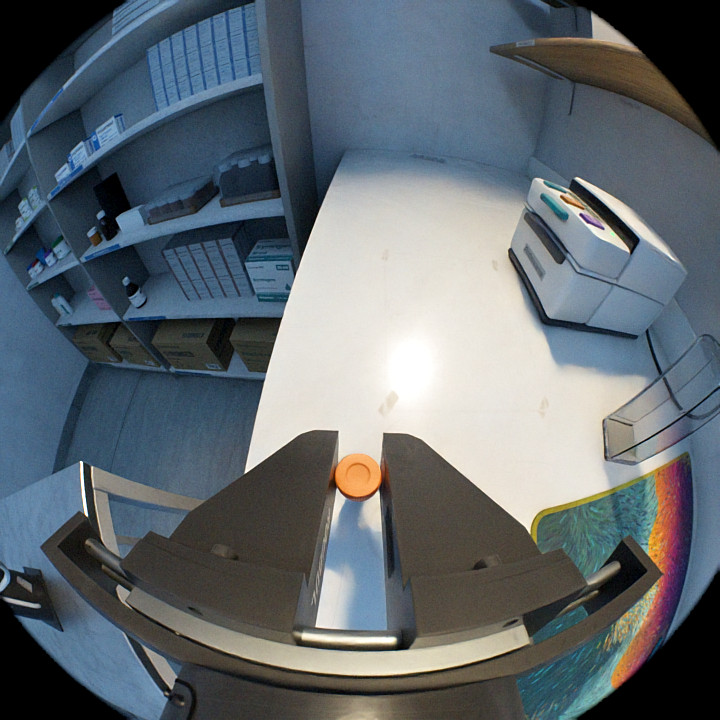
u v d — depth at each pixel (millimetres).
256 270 704
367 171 456
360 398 189
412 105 461
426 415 180
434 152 573
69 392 1048
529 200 213
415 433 174
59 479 140
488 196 401
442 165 504
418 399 187
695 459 101
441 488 69
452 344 213
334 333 222
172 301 851
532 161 496
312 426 179
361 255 282
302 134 475
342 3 186
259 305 805
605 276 154
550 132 379
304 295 248
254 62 250
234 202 519
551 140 390
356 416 182
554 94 278
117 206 533
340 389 194
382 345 214
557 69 167
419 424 177
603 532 109
